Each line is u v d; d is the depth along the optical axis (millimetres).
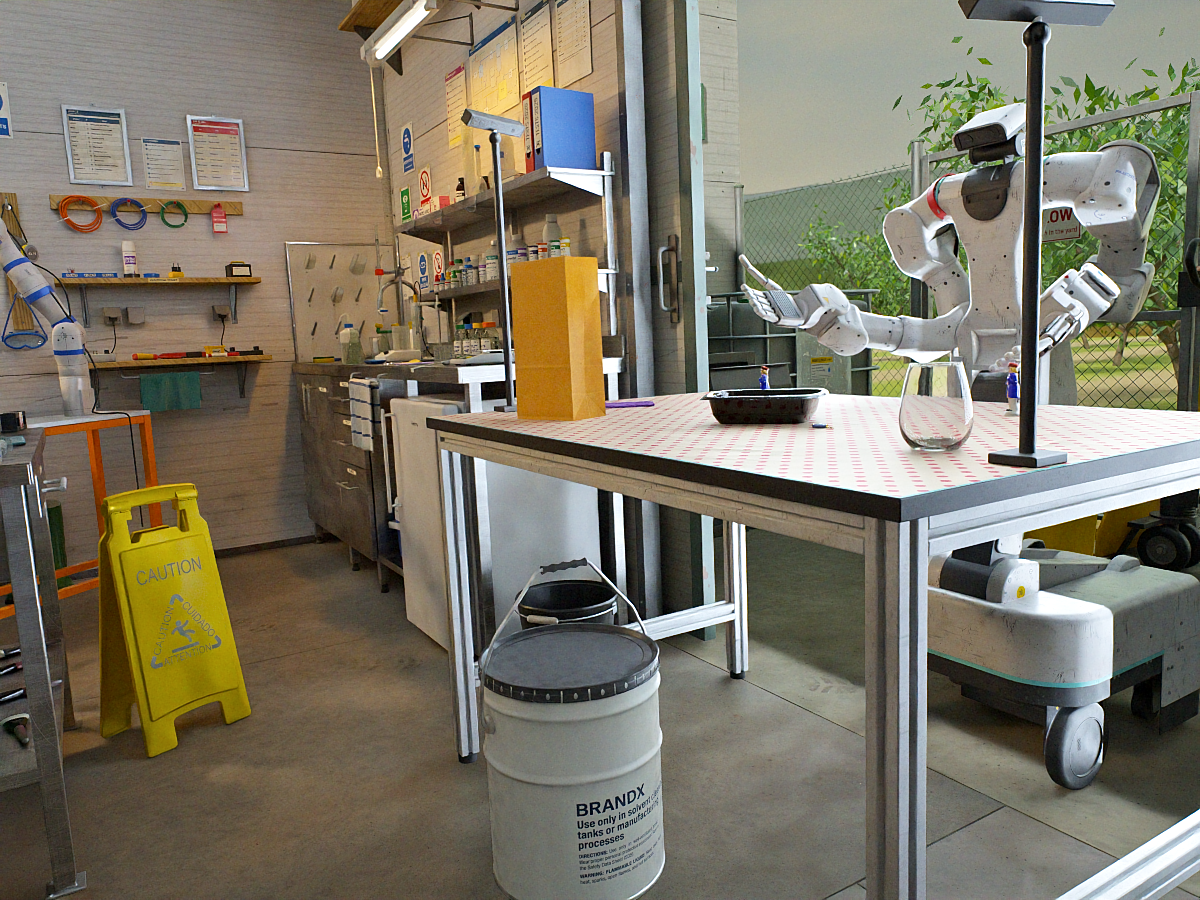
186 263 3951
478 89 3390
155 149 3842
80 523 3826
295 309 4200
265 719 2303
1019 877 1518
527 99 2575
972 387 1949
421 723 2237
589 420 1695
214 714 2349
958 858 1579
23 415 2191
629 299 2651
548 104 2528
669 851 1639
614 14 2560
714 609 2355
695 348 2564
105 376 3825
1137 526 3158
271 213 4120
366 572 3748
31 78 3588
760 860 1599
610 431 1487
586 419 1718
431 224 3528
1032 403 965
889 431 1319
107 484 3867
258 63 4031
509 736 1461
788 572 3463
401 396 3401
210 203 3965
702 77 5416
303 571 3811
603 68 2640
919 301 4506
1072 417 1395
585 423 1641
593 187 2615
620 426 1560
